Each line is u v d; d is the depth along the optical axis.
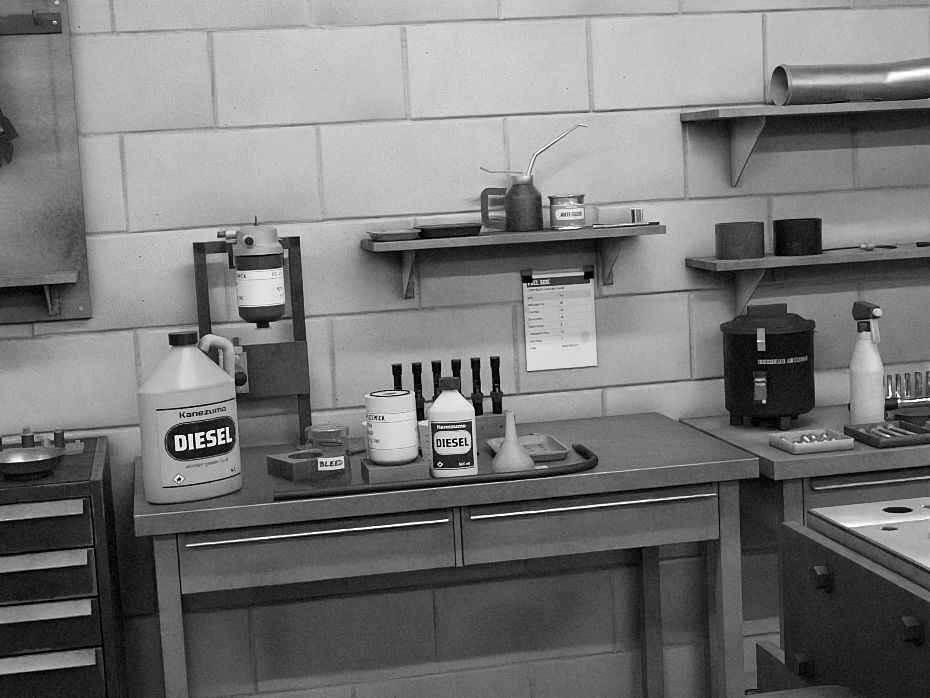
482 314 3.427
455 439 2.885
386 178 3.354
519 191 3.320
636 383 3.517
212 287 3.304
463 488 2.834
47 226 3.204
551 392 3.482
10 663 2.801
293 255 3.263
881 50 3.551
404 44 3.334
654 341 3.514
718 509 2.978
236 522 2.757
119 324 3.273
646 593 3.494
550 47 3.395
